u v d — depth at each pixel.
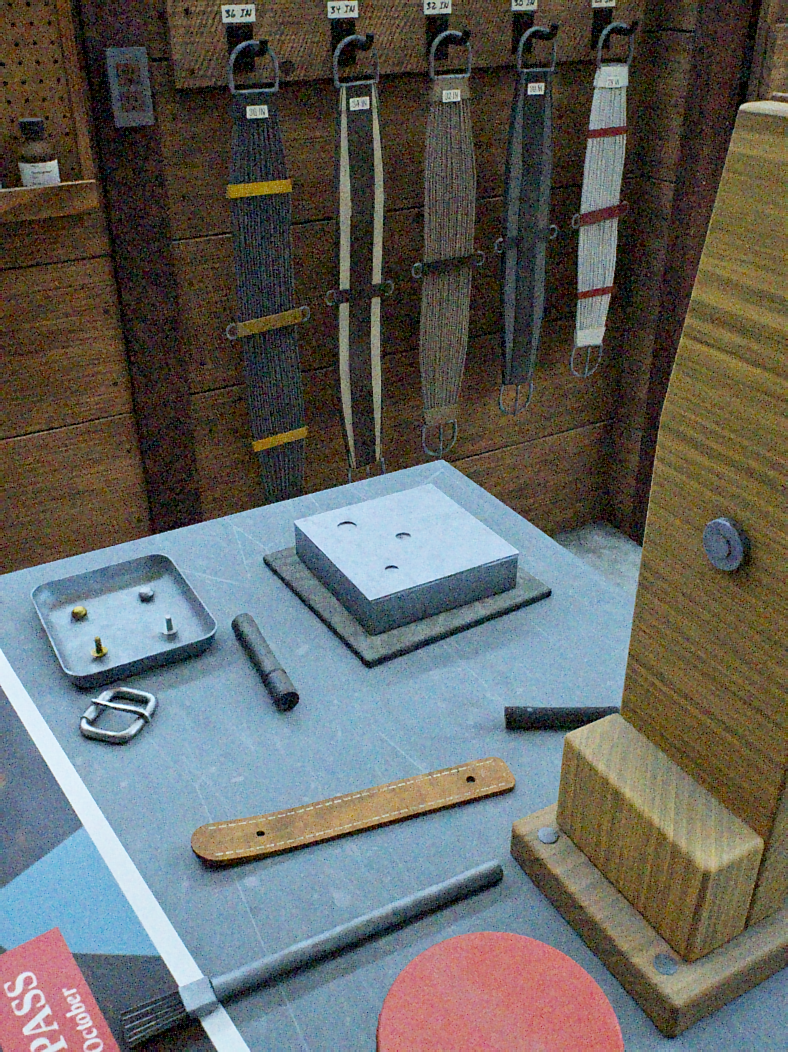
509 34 1.848
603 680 0.539
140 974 0.386
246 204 1.689
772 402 0.307
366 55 1.732
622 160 2.041
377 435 2.032
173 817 0.457
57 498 1.825
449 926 0.405
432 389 2.056
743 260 0.310
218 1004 0.375
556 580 0.624
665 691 0.384
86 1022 0.369
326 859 0.435
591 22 1.922
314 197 1.820
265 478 1.949
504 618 0.589
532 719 0.502
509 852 0.438
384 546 0.600
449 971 0.293
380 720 0.513
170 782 0.476
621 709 0.412
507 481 2.366
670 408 0.344
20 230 1.597
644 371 2.317
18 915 0.410
